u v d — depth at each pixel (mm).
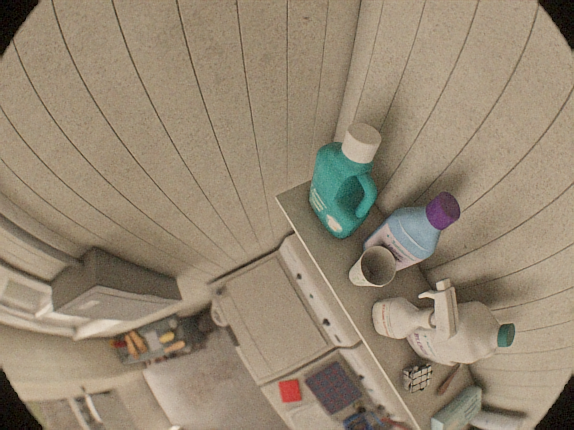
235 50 216
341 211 368
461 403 165
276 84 309
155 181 336
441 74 174
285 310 970
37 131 78
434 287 381
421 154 298
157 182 342
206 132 322
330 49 280
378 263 374
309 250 446
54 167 142
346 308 381
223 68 234
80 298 267
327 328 897
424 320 204
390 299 323
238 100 301
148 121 232
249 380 1397
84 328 628
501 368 131
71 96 102
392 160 379
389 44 218
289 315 957
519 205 132
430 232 240
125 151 242
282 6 174
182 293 999
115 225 342
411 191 364
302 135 470
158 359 1364
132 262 491
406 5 131
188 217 494
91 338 819
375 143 246
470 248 252
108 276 341
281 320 943
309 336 899
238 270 1081
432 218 225
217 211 549
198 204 476
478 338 147
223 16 157
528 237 121
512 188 140
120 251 417
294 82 322
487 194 190
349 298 391
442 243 324
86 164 197
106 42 89
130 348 1053
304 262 956
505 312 164
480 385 184
